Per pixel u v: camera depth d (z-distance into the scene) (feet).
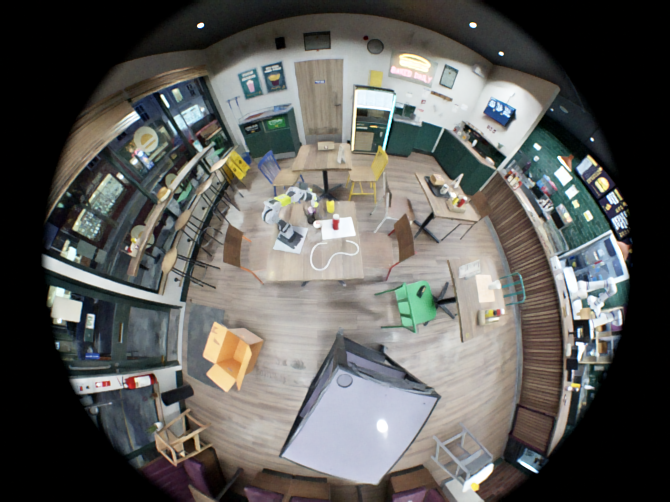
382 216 6.806
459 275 3.062
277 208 2.350
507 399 2.403
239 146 8.377
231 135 7.274
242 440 2.478
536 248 3.408
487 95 3.103
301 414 2.064
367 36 2.337
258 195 7.566
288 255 3.329
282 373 4.122
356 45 2.970
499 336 4.119
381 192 7.500
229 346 3.928
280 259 3.289
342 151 4.280
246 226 6.666
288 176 5.990
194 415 2.530
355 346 4.058
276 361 4.303
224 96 4.655
